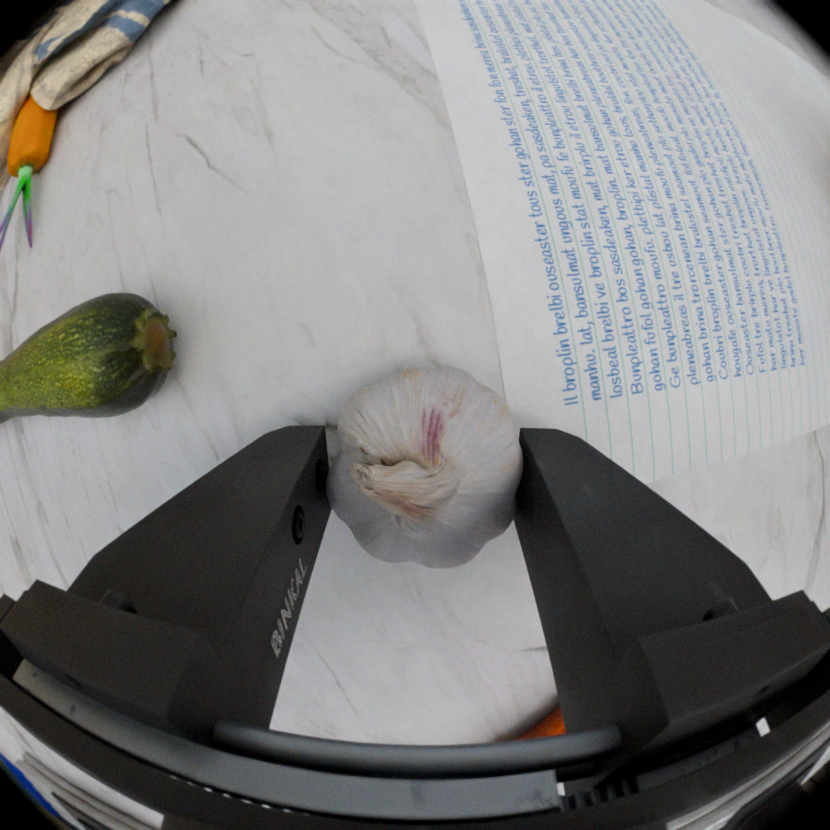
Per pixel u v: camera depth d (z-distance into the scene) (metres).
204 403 0.126
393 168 0.121
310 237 0.123
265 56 0.118
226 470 0.086
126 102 0.118
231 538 0.065
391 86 0.119
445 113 0.120
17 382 0.093
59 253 0.123
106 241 0.122
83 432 0.126
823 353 0.123
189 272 0.123
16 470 0.128
